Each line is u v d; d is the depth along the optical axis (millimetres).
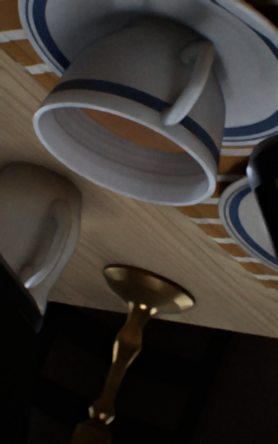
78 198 679
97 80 384
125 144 456
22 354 122
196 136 386
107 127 453
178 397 1956
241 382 1886
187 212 638
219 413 1879
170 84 385
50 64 472
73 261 863
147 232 715
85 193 685
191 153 383
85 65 395
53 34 450
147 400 1998
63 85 395
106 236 760
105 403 800
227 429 1851
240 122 464
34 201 647
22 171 663
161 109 378
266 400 1833
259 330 850
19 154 661
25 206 645
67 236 614
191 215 641
